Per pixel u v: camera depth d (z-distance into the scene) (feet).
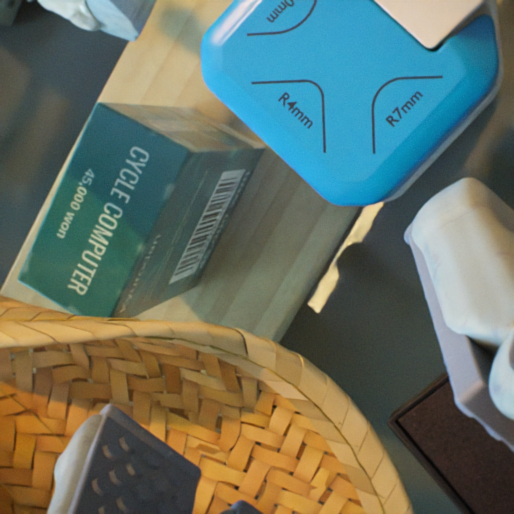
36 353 0.953
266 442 0.904
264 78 0.766
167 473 0.502
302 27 0.755
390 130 0.748
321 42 0.753
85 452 0.482
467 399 0.327
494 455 0.847
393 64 0.742
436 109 0.739
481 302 0.355
